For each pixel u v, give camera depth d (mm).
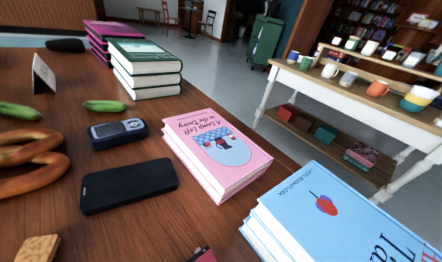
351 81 1119
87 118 414
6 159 271
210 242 251
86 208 243
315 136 1588
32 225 228
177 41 4676
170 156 368
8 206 240
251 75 3490
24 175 253
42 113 399
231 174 290
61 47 677
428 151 960
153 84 521
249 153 341
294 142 1866
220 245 251
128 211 264
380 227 216
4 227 221
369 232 208
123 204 266
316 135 1579
